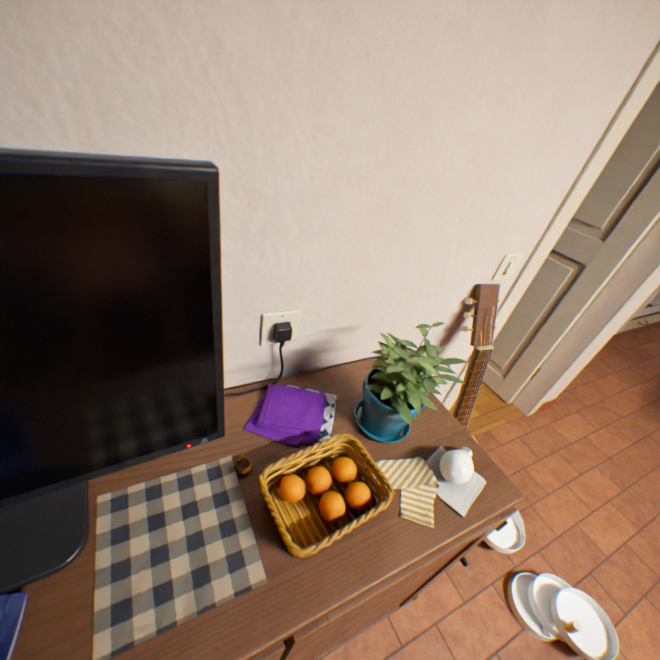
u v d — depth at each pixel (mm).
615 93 709
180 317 385
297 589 474
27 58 336
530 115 649
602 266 1565
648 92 735
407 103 531
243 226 541
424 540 555
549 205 853
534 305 1873
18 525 464
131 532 493
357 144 537
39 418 378
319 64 446
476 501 626
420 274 805
